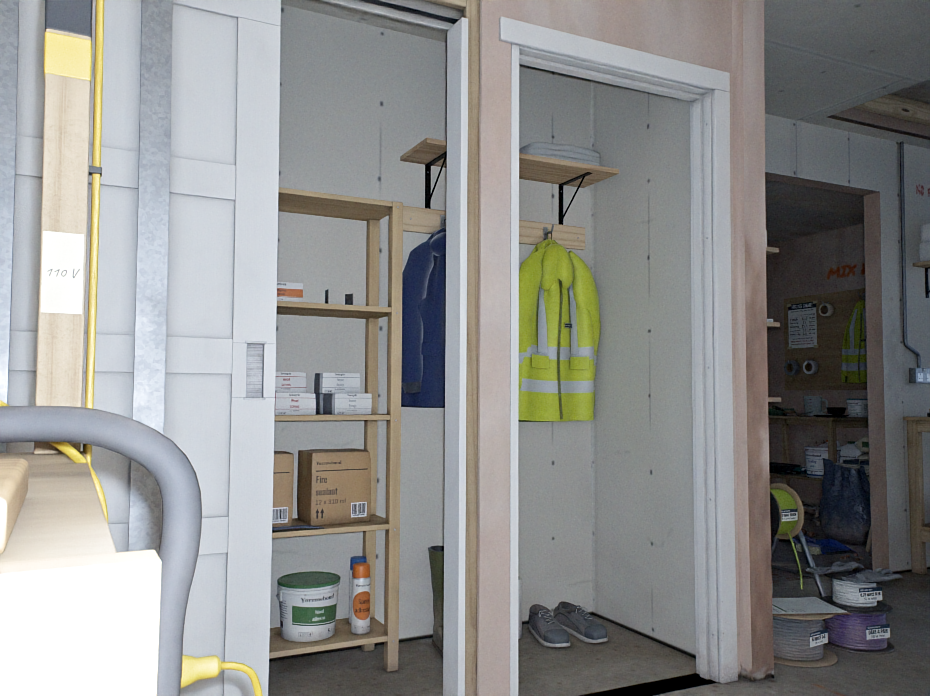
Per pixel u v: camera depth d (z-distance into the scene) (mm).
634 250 3273
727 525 2688
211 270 2024
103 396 1900
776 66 3502
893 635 3220
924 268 4593
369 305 3018
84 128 903
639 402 3215
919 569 4358
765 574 2711
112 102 1940
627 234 3317
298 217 2957
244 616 2013
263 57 2101
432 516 3144
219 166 2036
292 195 2682
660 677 2699
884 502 4373
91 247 916
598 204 3507
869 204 4506
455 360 2309
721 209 2742
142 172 1935
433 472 3155
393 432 2782
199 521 638
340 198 2737
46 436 641
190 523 628
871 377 4461
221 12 2058
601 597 3407
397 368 2800
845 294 6729
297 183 2961
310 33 3011
